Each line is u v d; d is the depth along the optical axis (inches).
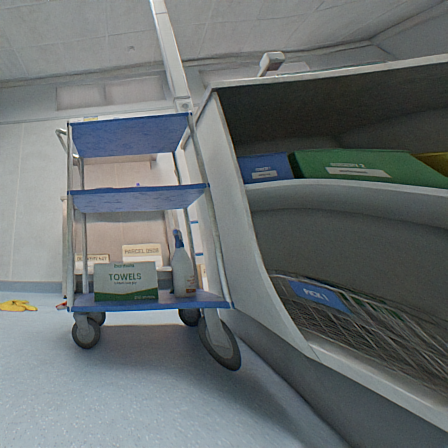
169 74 69.42
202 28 125.27
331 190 35.56
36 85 157.04
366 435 27.48
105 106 142.58
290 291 45.92
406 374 30.27
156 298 36.92
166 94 139.22
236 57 142.56
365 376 26.65
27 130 143.41
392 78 39.02
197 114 48.20
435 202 34.79
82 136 51.35
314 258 47.54
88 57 142.39
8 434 21.30
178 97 65.74
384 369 29.40
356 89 40.93
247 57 139.79
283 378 33.04
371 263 47.32
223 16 118.34
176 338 36.69
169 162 122.34
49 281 107.73
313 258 47.54
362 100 43.85
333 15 118.50
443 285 46.75
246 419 25.35
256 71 137.31
